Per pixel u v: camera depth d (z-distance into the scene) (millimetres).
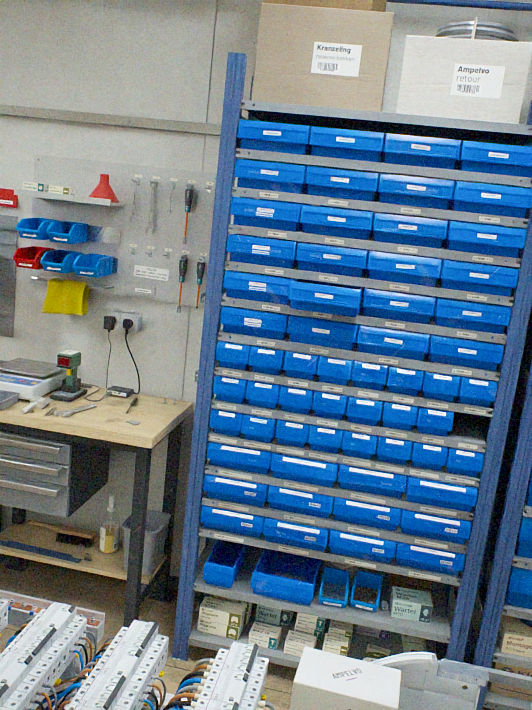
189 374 2893
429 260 2187
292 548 2461
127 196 2788
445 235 2157
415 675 1129
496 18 2430
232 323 2341
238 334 2362
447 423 2268
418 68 2136
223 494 2483
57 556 2829
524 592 2332
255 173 2236
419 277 2215
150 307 2871
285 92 2204
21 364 2835
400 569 2399
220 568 2532
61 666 1111
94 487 2793
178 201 2752
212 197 2724
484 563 2743
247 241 2278
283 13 2161
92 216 2832
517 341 2180
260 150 2233
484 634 2380
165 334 2881
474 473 2302
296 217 2234
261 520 2459
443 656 2827
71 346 2972
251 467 2448
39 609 1264
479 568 2340
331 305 2215
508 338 2183
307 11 2149
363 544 2393
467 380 2235
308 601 2501
